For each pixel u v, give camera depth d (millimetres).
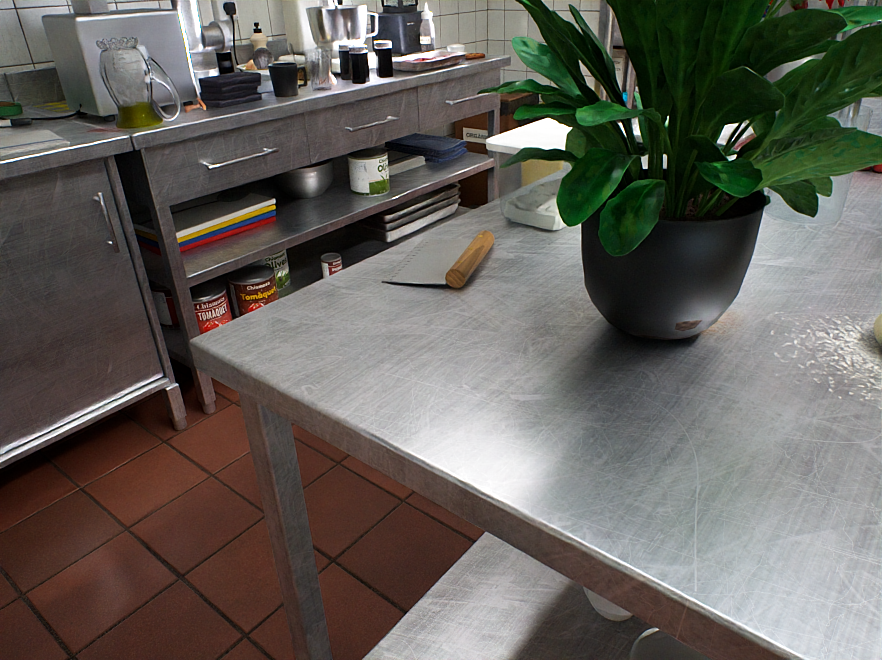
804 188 610
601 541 453
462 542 1624
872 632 387
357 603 1479
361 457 587
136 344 1901
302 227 2258
